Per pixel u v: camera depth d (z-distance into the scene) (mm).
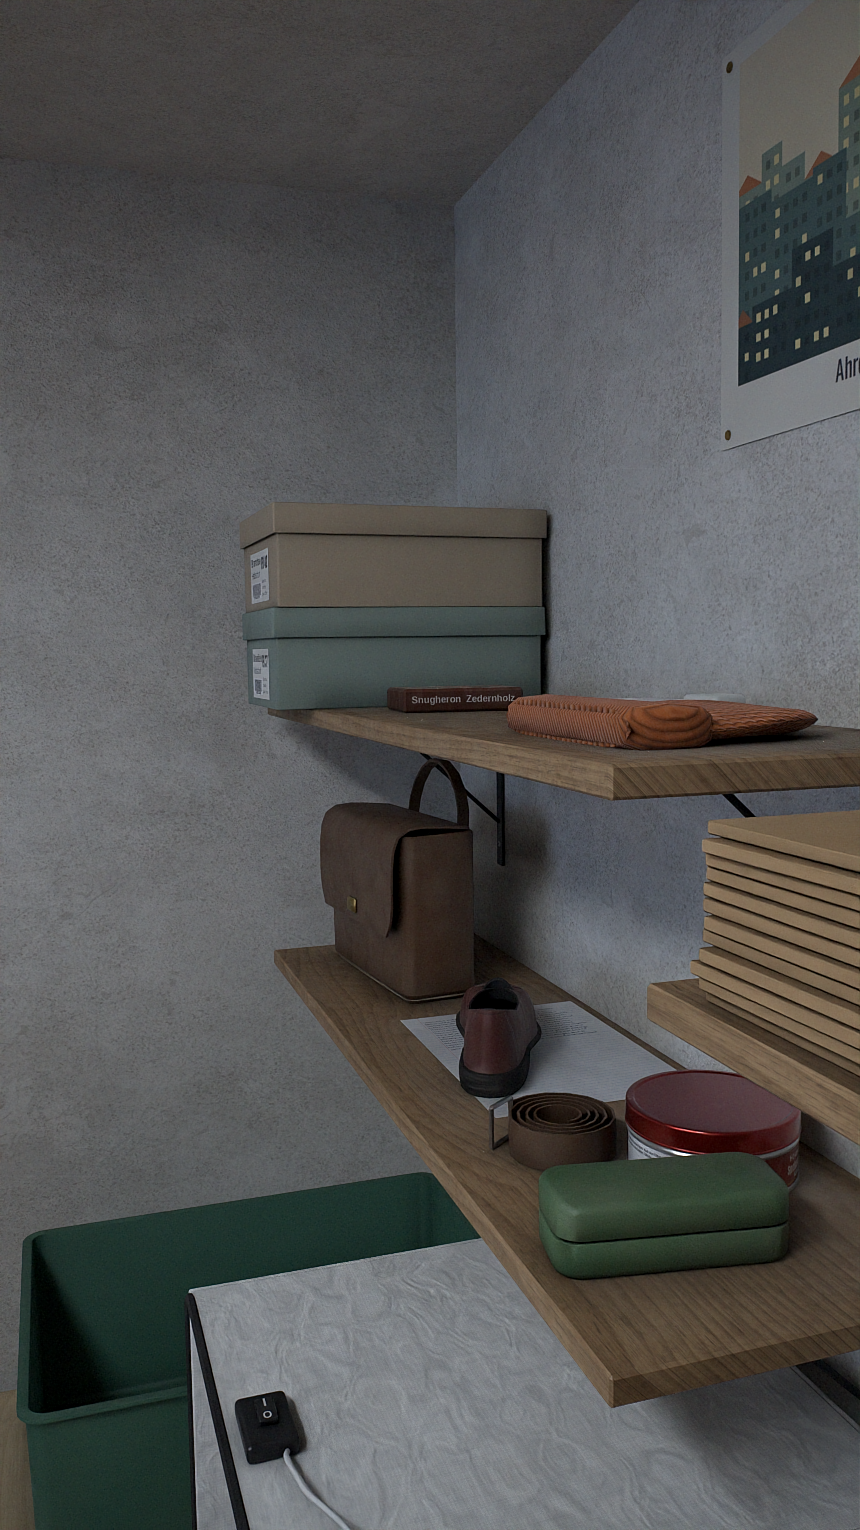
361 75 1316
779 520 984
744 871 533
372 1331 976
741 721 750
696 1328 713
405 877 1368
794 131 940
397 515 1350
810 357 932
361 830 1458
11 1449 1489
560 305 1375
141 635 1613
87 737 1601
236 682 1658
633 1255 770
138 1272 1599
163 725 1631
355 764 1721
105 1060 1640
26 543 1558
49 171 1533
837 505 911
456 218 1697
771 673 1003
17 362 1538
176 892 1653
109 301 1568
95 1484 1208
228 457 1632
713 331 1068
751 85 993
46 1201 1629
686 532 1126
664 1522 756
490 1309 1007
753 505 1019
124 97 1359
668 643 1167
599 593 1308
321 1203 1675
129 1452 1215
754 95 989
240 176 1589
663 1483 792
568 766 688
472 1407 875
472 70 1308
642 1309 735
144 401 1591
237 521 1642
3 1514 1375
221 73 1307
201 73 1306
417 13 1189
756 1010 523
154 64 1284
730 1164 823
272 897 1697
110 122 1422
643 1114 902
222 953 1680
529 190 1446
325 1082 1742
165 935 1653
